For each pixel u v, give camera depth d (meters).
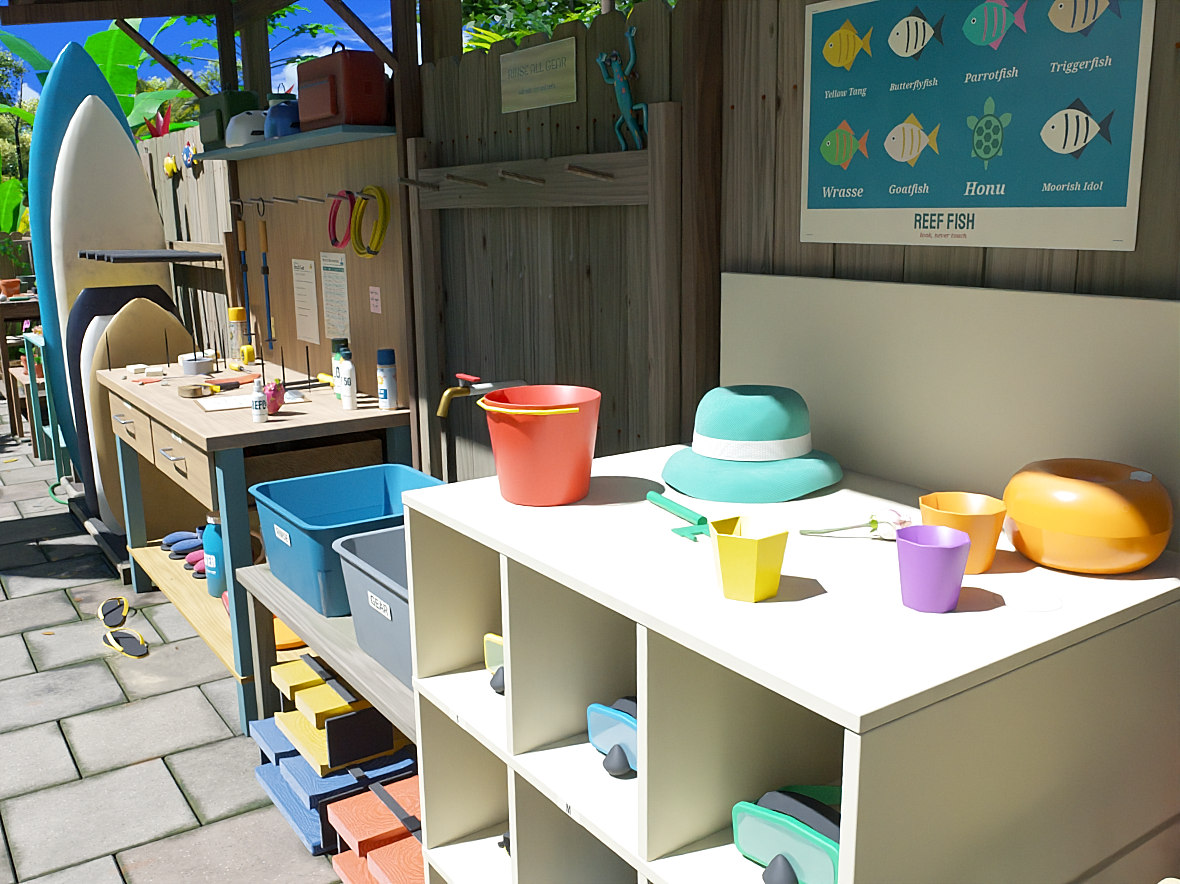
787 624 1.076
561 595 1.422
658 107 1.908
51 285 4.822
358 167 3.130
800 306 1.741
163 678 3.321
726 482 1.528
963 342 1.490
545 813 1.471
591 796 1.322
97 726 3.009
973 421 1.494
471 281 2.724
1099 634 1.085
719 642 1.034
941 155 1.510
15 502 5.420
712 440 1.570
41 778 2.729
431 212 2.859
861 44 1.600
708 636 1.049
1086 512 1.168
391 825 2.233
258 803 2.606
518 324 2.559
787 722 1.278
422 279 2.805
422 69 2.793
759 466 1.546
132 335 4.400
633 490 1.597
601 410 2.316
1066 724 1.076
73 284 4.701
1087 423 1.352
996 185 1.444
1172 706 1.206
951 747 0.966
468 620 1.694
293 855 2.392
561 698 1.452
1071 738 1.087
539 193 2.281
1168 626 1.167
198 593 3.548
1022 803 1.054
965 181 1.484
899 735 0.917
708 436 1.576
